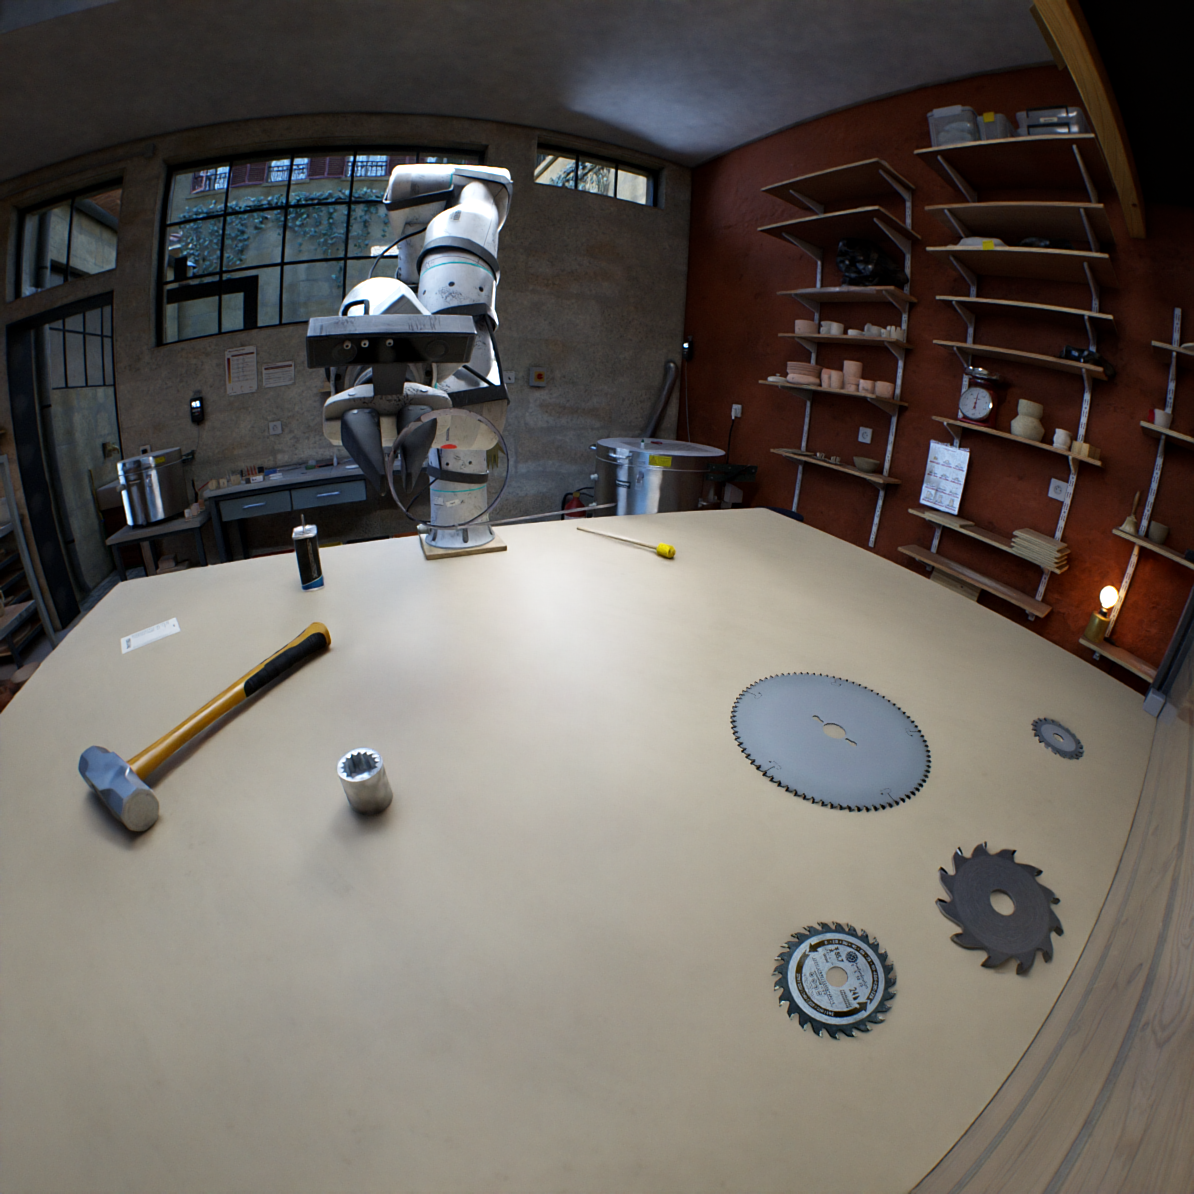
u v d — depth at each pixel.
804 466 2.727
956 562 1.916
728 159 2.513
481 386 0.528
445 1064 0.198
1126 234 0.761
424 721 0.513
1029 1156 0.061
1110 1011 0.105
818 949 0.278
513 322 2.906
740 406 3.092
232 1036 0.171
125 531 1.858
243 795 0.369
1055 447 1.264
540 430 3.329
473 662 0.632
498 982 0.259
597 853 0.372
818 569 1.038
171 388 2.027
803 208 2.146
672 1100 0.185
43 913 0.171
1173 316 0.730
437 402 0.345
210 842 0.310
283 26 0.823
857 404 2.284
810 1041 0.213
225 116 1.330
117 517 2.930
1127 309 0.894
